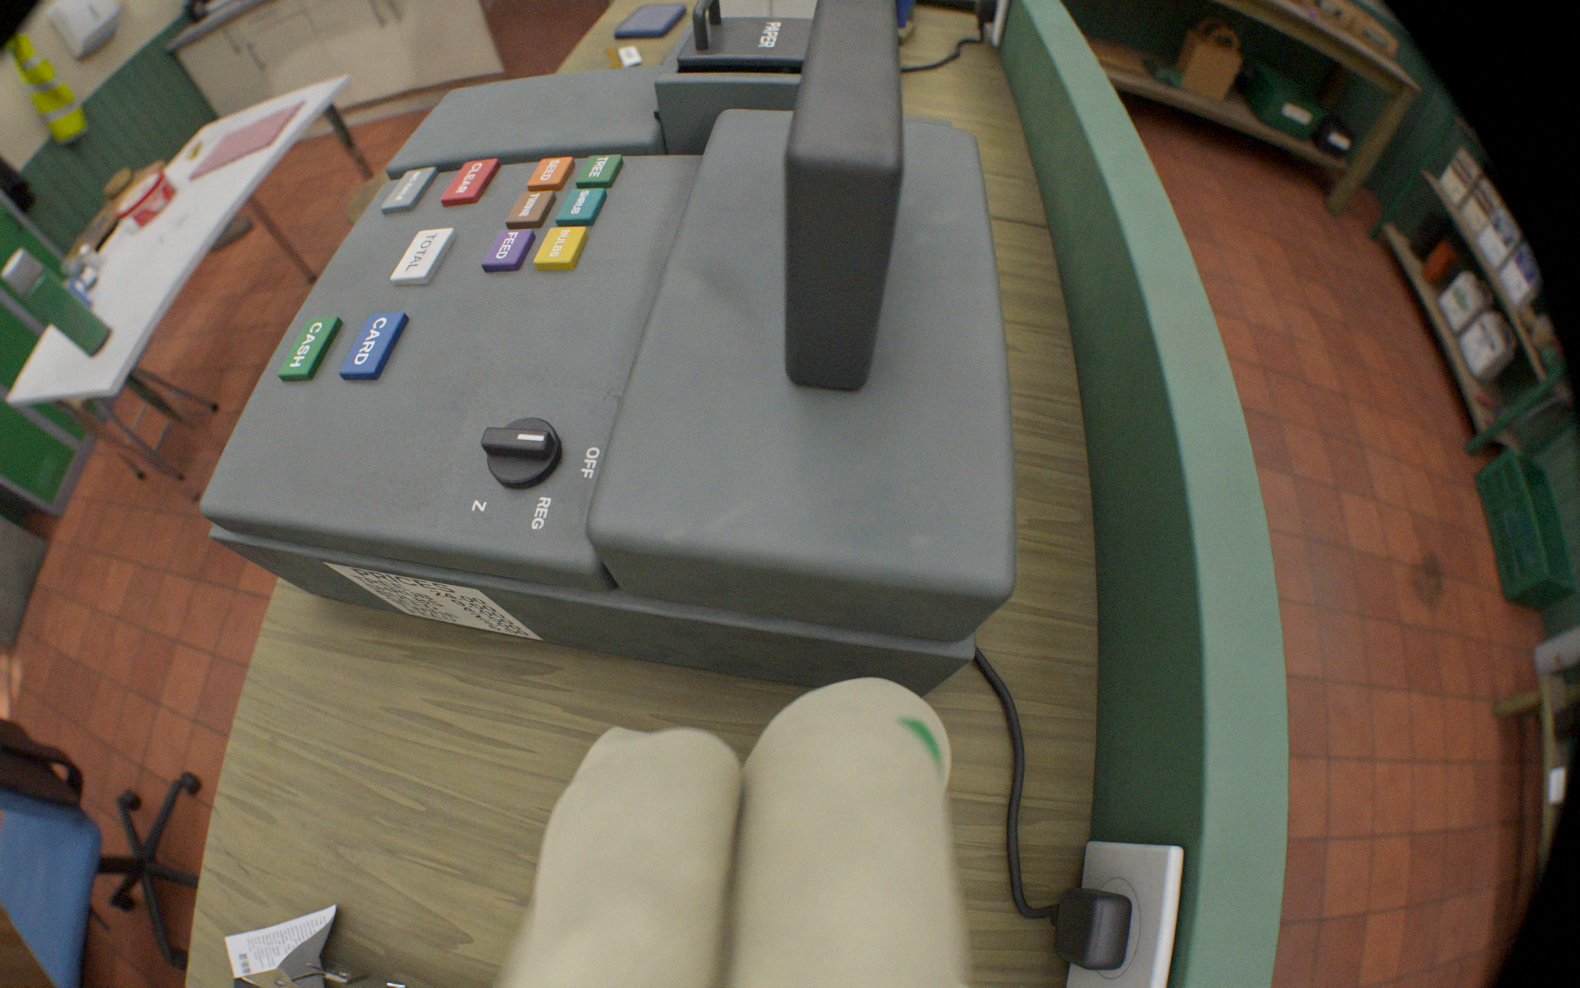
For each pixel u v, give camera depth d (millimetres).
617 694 358
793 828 66
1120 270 327
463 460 256
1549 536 927
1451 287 1246
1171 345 283
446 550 244
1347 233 1654
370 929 318
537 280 292
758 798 100
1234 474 252
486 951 310
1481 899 766
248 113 1252
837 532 192
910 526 190
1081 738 321
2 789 634
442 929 316
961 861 306
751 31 297
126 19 1401
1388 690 1060
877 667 273
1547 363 762
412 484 255
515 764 349
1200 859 197
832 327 178
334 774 355
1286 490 1290
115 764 1339
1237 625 227
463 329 285
